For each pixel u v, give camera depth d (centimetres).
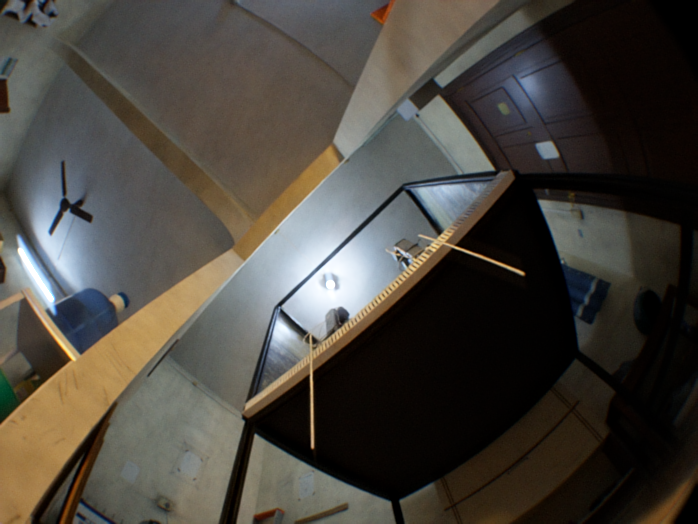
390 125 234.9
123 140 238.5
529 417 86.3
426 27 32.0
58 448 28.8
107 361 56.5
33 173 241.6
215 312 296.1
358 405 77.4
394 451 85.1
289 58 215.4
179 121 235.1
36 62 136.8
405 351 71.5
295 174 252.4
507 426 80.2
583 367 90.6
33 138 224.1
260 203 261.1
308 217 264.4
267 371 115.1
